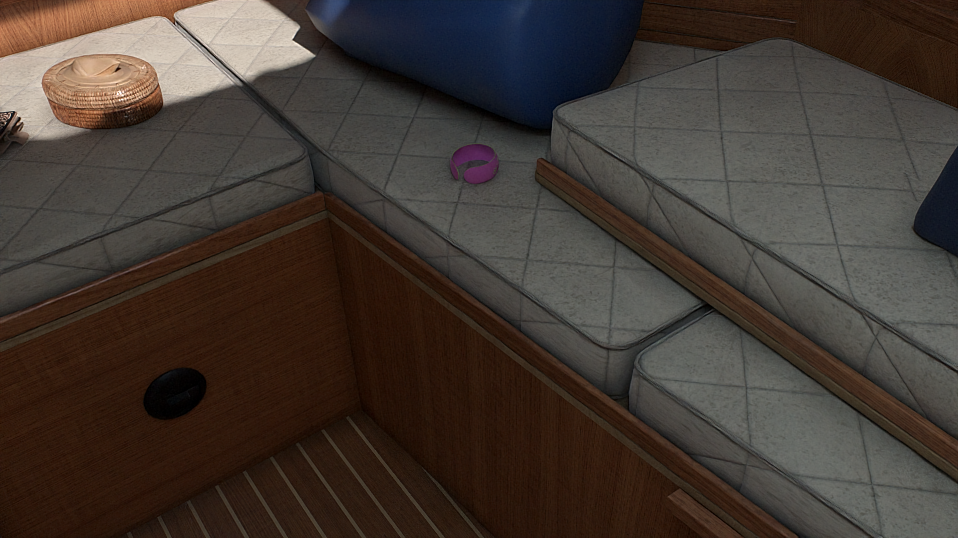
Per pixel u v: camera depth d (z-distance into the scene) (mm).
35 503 1443
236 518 1618
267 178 1406
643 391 1051
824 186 1094
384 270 1418
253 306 1500
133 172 1400
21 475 1398
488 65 1302
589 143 1218
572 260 1199
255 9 1881
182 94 1593
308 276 1538
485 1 1279
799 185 1098
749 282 1058
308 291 1557
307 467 1702
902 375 920
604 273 1177
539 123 1388
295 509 1629
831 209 1057
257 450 1691
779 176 1115
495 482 1462
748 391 1007
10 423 1336
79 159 1429
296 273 1518
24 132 1486
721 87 1300
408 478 1675
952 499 889
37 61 1720
